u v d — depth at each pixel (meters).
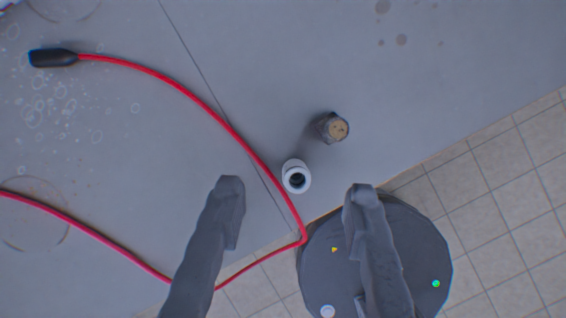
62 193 0.256
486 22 0.236
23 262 0.265
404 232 0.940
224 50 0.240
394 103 0.245
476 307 1.255
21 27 0.238
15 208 0.258
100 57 0.232
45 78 0.243
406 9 0.235
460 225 1.206
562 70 0.241
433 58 0.240
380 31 0.237
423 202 1.193
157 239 0.262
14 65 0.242
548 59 0.240
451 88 0.243
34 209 0.258
